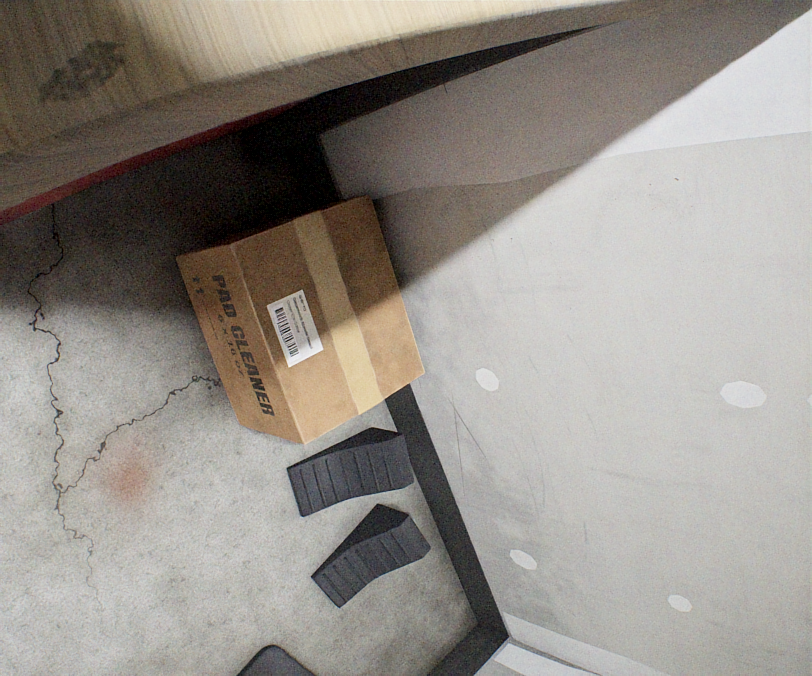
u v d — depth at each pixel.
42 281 0.821
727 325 0.649
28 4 0.057
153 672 0.915
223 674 0.998
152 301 0.934
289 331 0.848
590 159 0.680
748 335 0.634
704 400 0.714
